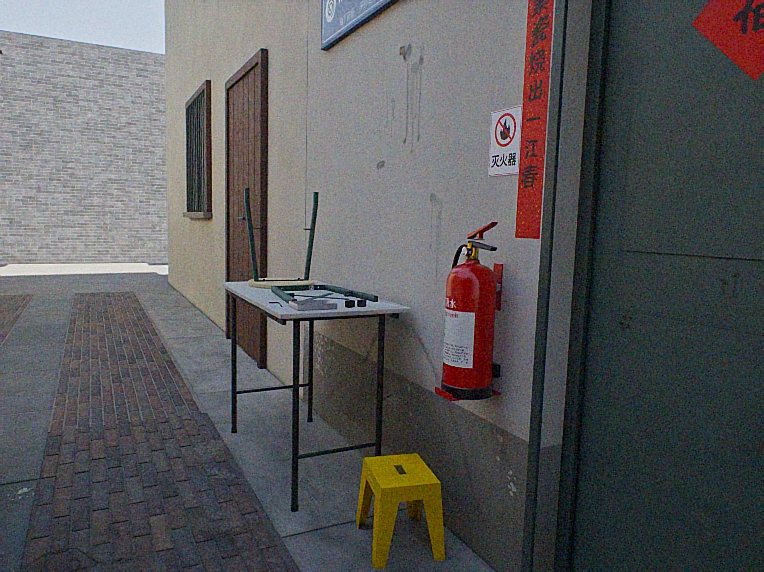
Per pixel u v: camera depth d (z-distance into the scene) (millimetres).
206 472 2371
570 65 1458
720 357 1206
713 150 1207
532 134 1559
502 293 1692
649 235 1351
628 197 1401
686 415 1279
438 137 1978
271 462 2484
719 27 1188
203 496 2168
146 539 1869
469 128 1816
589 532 1545
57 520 1970
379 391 2176
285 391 3512
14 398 3240
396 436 2315
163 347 4592
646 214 1357
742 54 1148
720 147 1194
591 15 1466
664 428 1329
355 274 2631
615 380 1450
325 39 2799
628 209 1401
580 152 1507
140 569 1710
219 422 2950
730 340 1186
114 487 2219
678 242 1285
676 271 1294
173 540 1874
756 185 1131
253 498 2169
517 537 1662
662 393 1331
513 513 1675
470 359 1618
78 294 7442
